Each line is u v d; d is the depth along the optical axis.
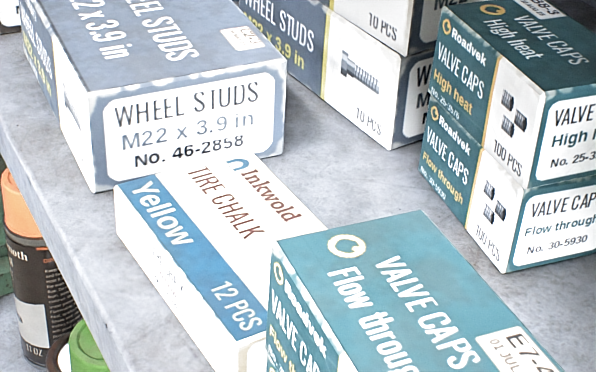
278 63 0.523
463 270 0.322
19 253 0.859
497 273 0.481
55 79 0.551
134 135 0.509
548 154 0.443
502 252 0.475
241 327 0.397
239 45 0.534
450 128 0.507
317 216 0.512
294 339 0.325
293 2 0.607
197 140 0.527
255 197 0.471
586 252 0.492
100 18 0.554
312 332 0.308
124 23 0.550
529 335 0.298
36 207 0.530
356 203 0.523
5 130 0.568
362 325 0.299
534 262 0.482
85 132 0.500
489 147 0.471
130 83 0.496
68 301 0.896
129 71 0.506
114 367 0.445
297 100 0.609
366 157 0.560
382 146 0.570
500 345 0.294
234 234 0.447
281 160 0.553
